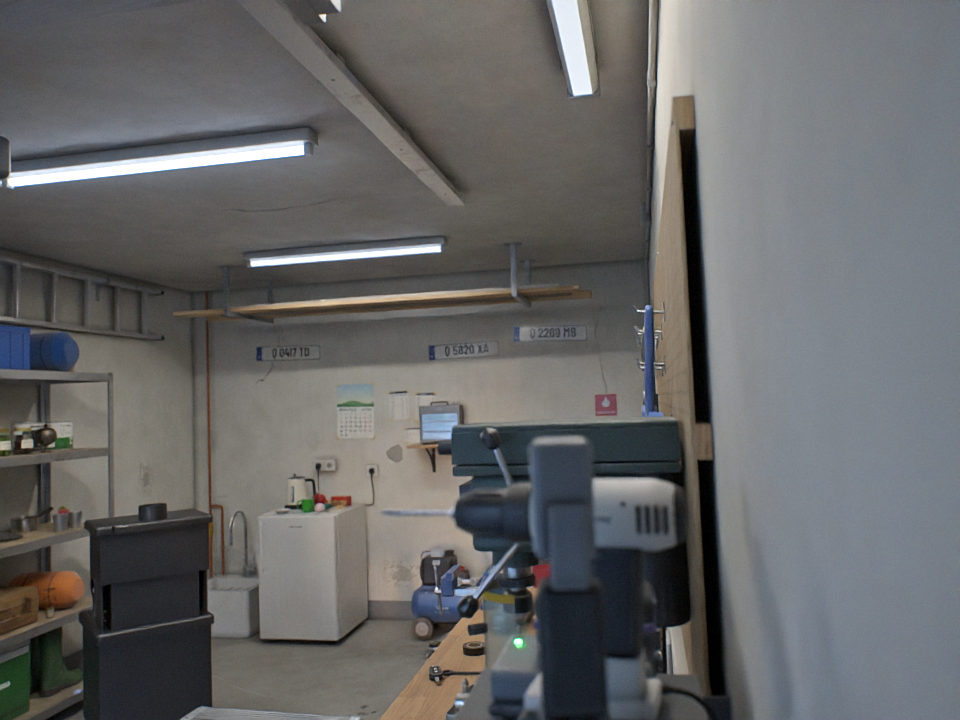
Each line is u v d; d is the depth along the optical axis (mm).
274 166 2989
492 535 655
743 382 582
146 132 2578
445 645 2078
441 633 5195
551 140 2810
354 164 3002
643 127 2710
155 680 3210
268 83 2227
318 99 2356
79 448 4353
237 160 2663
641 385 5287
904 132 214
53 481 4523
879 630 262
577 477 498
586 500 497
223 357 5942
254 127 2569
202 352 5981
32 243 4145
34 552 4358
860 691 290
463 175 3202
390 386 5655
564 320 5417
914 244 211
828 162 299
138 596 3203
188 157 2710
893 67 221
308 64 1969
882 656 260
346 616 5152
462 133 2702
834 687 333
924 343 207
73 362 4138
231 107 2393
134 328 5317
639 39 2040
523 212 3871
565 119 2604
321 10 1009
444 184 3094
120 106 2353
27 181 2826
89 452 4171
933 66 192
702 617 856
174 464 5692
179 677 3265
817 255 324
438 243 4341
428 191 3423
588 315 5385
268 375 5858
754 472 547
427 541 5539
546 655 500
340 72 2023
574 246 4786
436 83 2271
